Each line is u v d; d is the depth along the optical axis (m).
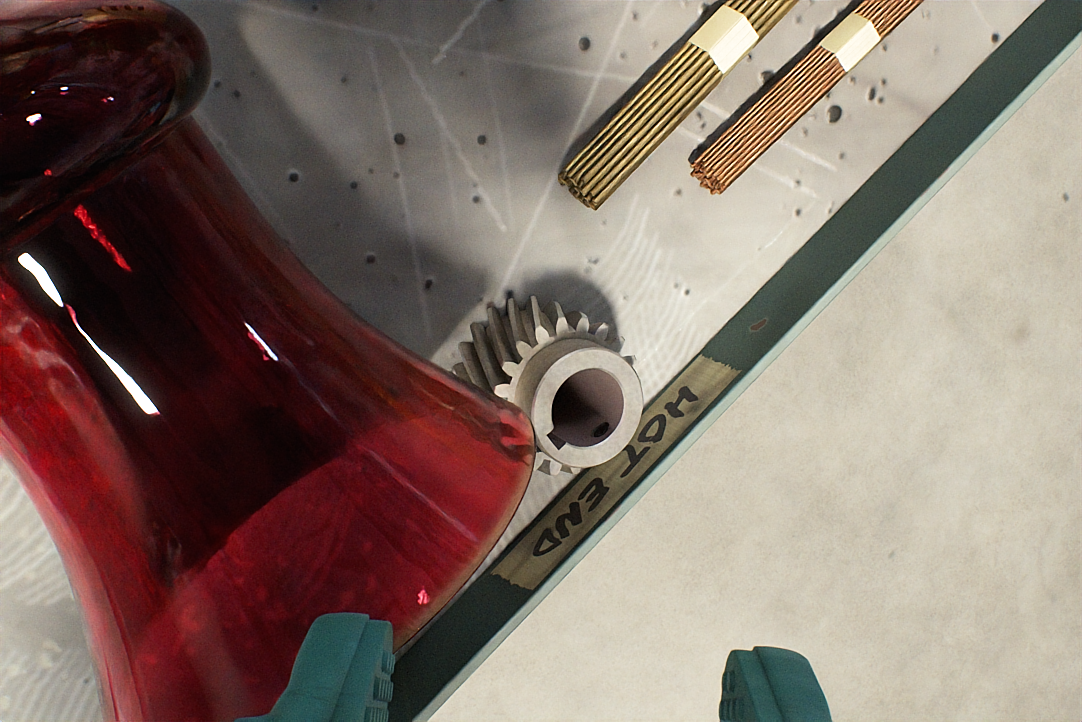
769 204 0.418
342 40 0.352
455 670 0.374
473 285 0.382
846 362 1.453
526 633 1.355
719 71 0.385
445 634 0.391
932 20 0.429
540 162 0.383
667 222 0.405
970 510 1.574
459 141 0.371
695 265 0.412
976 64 0.440
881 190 0.421
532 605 0.378
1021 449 1.587
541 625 1.360
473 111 0.371
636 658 1.419
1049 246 1.538
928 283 1.476
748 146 0.397
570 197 0.389
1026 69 0.421
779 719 0.162
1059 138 1.510
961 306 1.503
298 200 0.356
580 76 0.383
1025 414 1.578
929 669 1.600
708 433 1.397
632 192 0.397
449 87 0.367
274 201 0.354
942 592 1.583
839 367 1.450
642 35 0.388
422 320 0.378
